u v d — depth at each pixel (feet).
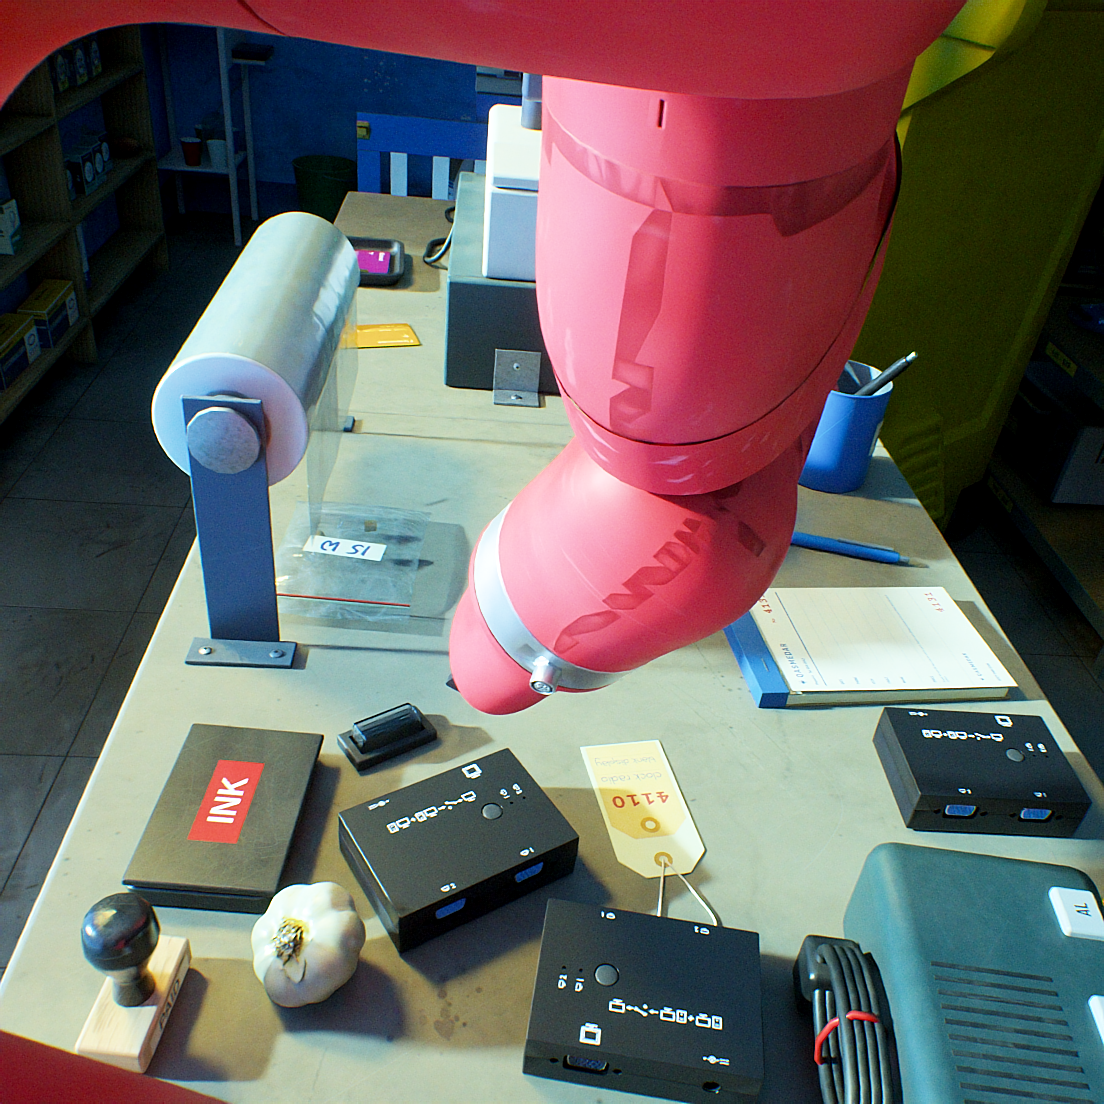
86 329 9.508
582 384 0.833
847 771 1.866
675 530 0.966
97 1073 0.378
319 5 0.379
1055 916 1.368
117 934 1.217
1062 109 6.046
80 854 1.557
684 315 0.741
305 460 2.587
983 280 6.501
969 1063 1.183
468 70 12.897
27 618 6.620
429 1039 1.371
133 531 7.528
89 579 7.014
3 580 6.915
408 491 2.513
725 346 0.758
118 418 8.883
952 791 1.723
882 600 2.268
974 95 5.389
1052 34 5.569
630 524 0.974
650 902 1.588
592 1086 1.341
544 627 1.128
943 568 2.466
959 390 7.097
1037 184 6.315
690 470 0.891
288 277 2.031
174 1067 1.307
